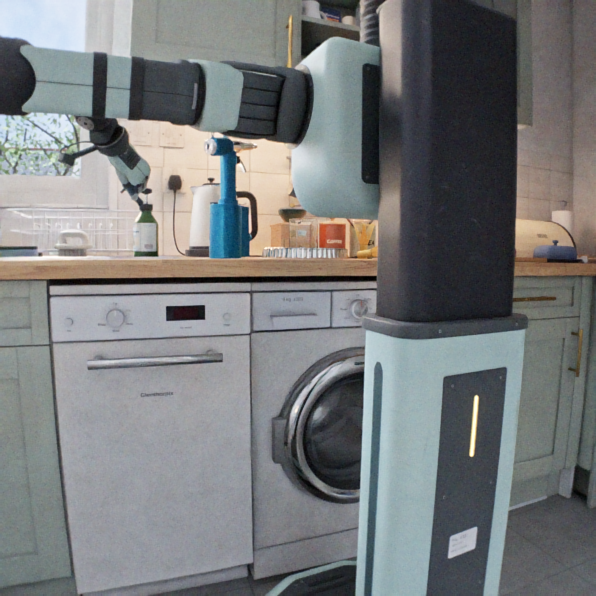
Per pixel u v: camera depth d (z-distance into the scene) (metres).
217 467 1.098
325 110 0.575
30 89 0.465
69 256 1.045
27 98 0.469
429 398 0.505
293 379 1.196
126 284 0.990
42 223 1.413
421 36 0.482
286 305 1.166
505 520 0.591
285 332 1.176
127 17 1.447
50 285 0.934
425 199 0.499
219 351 1.076
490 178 0.537
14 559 0.950
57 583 1.048
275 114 0.610
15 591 1.013
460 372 0.522
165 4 1.215
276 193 1.692
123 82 0.504
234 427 1.105
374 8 0.651
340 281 1.222
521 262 1.359
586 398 1.583
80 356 0.963
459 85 0.505
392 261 0.529
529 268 1.372
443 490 0.527
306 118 0.622
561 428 1.558
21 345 0.938
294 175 0.669
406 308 0.514
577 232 2.247
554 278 1.472
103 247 1.490
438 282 0.514
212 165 1.597
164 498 1.056
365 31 0.669
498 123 0.536
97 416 0.986
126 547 1.031
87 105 0.499
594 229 2.152
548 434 1.546
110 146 0.783
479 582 0.575
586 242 2.199
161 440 1.043
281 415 1.201
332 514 1.277
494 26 0.522
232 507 1.121
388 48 0.517
